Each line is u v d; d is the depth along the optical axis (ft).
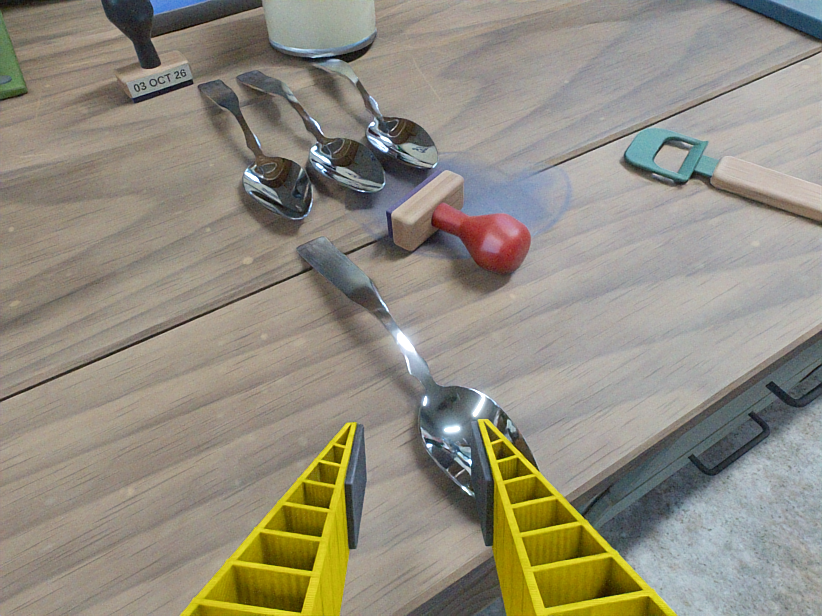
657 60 1.326
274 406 0.750
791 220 0.972
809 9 1.392
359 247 0.952
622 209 0.993
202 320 0.843
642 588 0.285
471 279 0.891
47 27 1.451
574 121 1.168
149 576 0.618
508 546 0.350
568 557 0.346
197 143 1.128
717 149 1.103
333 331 0.828
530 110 1.195
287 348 0.809
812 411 3.795
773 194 0.976
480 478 0.443
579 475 0.686
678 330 0.824
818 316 0.838
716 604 3.060
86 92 1.253
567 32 1.419
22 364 0.795
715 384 0.765
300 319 0.843
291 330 0.830
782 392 2.029
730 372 0.777
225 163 1.086
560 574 0.306
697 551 3.232
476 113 1.189
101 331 0.831
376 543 0.638
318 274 0.900
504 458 0.433
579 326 0.830
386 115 1.186
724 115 1.178
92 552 0.634
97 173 1.070
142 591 0.608
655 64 1.314
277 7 1.234
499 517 0.387
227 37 1.415
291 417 0.739
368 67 1.329
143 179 1.057
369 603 0.599
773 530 3.304
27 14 1.498
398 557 0.628
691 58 1.330
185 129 1.160
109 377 0.781
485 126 1.158
